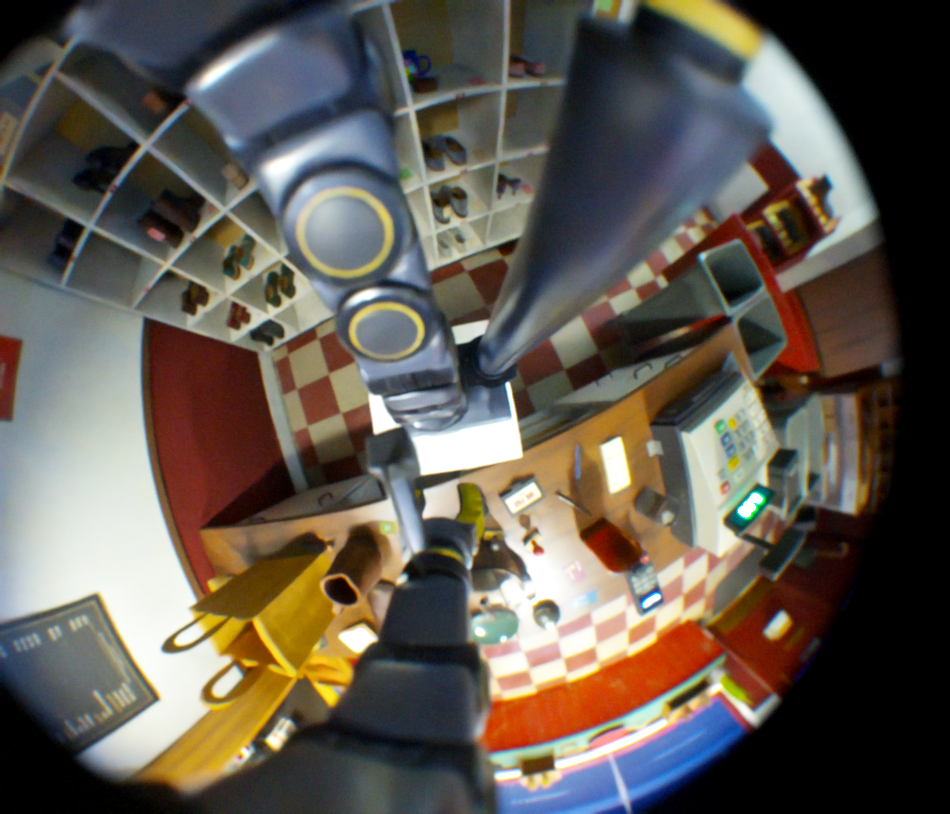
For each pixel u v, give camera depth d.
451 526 0.148
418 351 0.140
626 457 0.456
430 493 0.565
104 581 0.287
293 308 1.685
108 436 0.535
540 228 0.072
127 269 0.723
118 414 0.603
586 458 0.486
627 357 1.233
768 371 0.490
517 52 0.456
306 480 1.616
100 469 0.461
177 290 1.037
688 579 0.756
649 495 0.414
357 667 0.054
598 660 0.812
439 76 0.517
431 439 0.546
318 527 0.616
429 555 0.120
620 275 0.064
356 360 0.158
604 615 0.933
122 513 0.473
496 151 0.743
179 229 0.646
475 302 1.532
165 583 0.477
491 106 0.571
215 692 0.308
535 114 0.691
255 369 1.607
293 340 1.814
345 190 0.071
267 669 0.498
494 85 0.455
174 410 0.881
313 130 0.057
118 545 0.401
